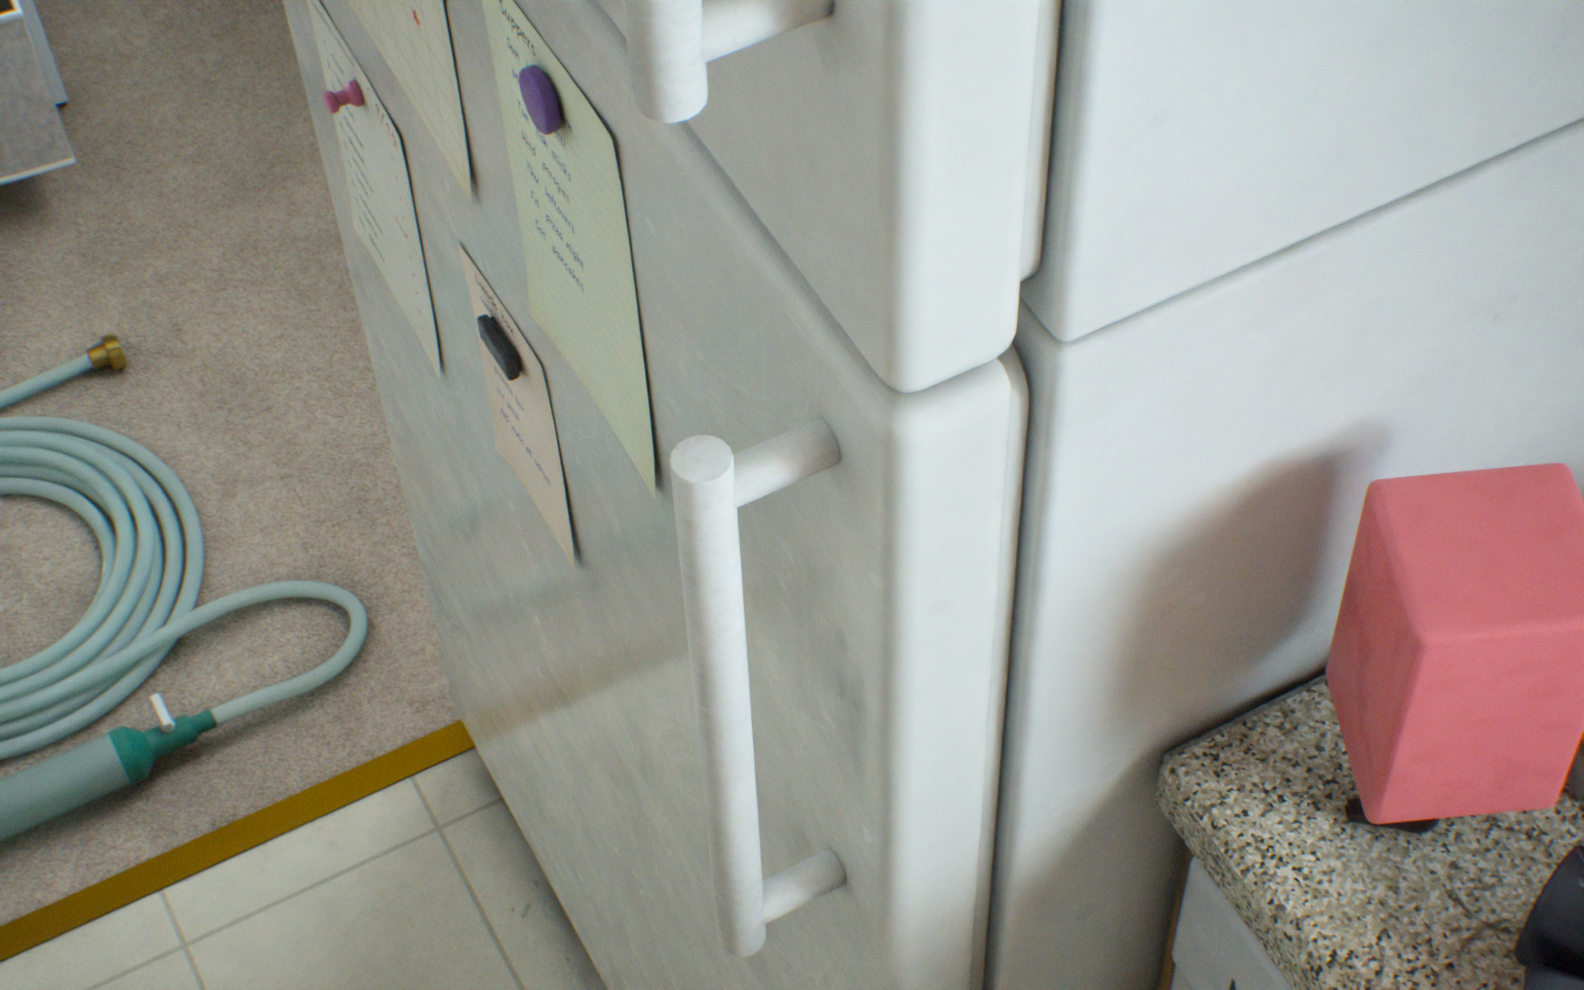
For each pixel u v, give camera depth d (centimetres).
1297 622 105.5
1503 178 87.9
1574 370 101.4
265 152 261.8
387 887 207.0
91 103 266.9
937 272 75.4
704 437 84.4
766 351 89.3
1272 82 77.0
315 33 143.8
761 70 77.9
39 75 240.9
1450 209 87.6
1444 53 80.5
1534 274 94.0
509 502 148.7
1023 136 73.0
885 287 75.9
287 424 238.6
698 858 139.5
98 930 205.1
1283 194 81.7
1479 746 93.4
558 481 132.0
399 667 220.8
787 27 70.0
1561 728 92.9
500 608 167.9
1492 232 90.2
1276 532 98.6
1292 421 92.9
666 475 110.4
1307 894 102.0
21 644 223.1
